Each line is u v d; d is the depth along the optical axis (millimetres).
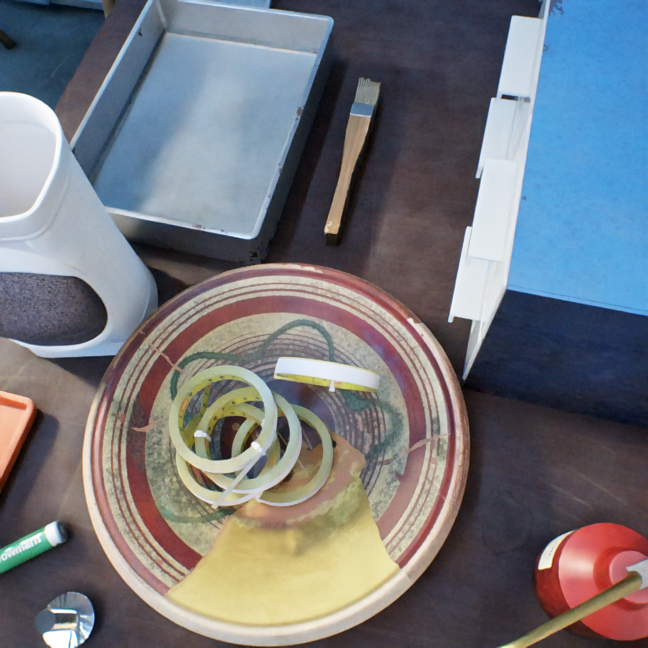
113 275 516
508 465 525
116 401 519
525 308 402
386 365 534
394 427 515
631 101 446
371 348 542
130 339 539
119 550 464
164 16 747
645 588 380
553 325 412
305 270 561
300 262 625
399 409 519
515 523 505
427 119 697
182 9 731
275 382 555
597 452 525
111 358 592
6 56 2027
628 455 523
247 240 574
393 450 507
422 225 636
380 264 619
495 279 445
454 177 660
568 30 480
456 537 503
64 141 432
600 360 440
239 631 434
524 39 515
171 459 519
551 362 463
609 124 438
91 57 774
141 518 482
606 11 487
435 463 482
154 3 728
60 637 475
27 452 556
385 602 442
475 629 473
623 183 415
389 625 478
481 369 508
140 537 472
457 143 679
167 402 537
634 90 450
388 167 671
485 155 581
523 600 480
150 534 476
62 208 429
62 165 420
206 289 558
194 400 544
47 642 474
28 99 445
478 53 736
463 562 494
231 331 561
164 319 548
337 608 438
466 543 500
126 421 517
